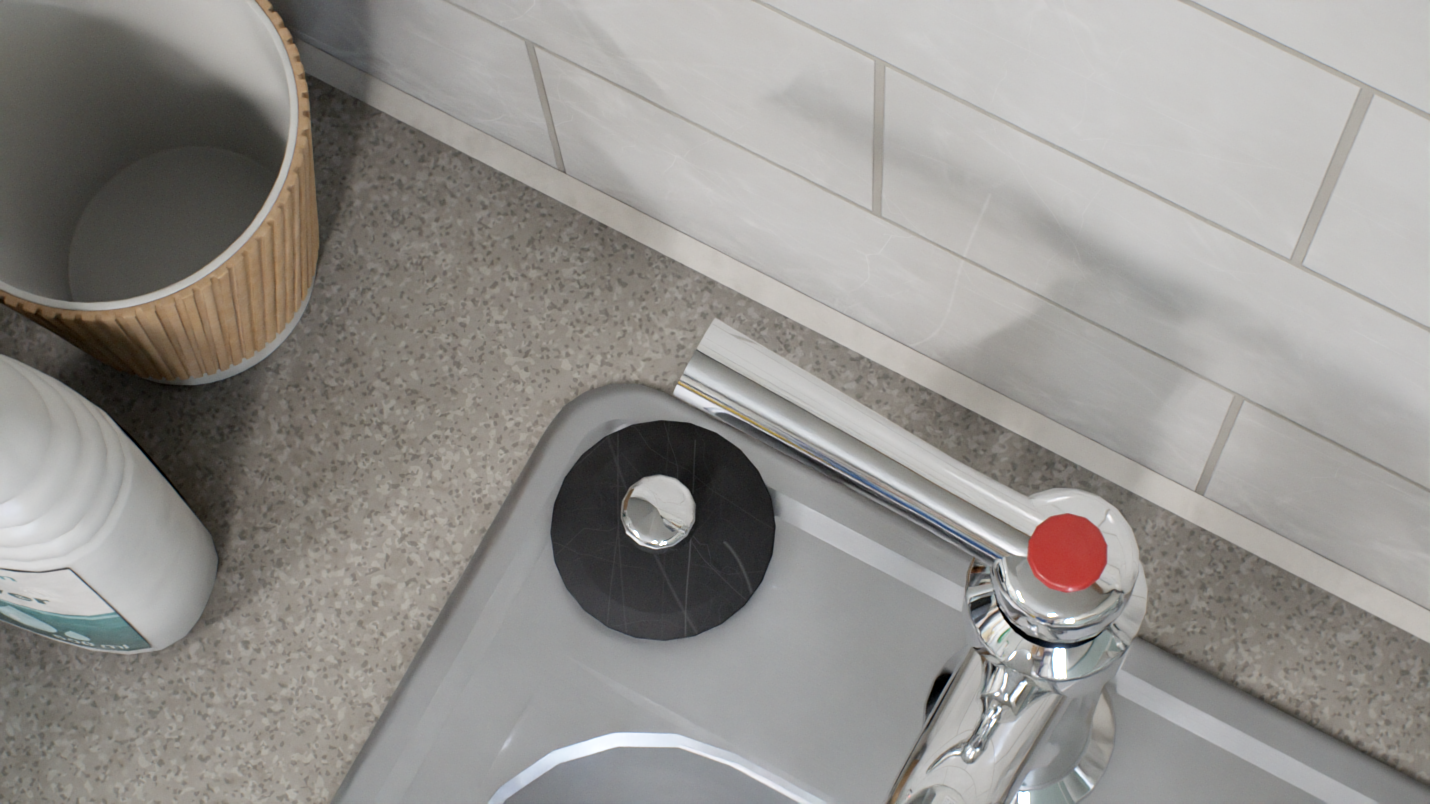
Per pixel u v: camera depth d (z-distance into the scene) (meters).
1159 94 0.627
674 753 0.859
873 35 0.676
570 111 0.836
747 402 0.654
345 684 0.858
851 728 0.847
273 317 0.849
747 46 0.722
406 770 0.848
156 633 0.841
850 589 0.858
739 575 0.852
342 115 0.905
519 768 0.848
